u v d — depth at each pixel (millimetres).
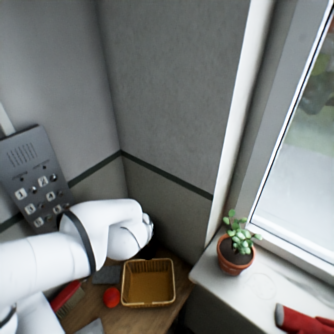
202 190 560
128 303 649
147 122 560
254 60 398
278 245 660
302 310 566
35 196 508
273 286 613
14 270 264
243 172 605
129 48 472
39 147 471
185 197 623
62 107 501
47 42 425
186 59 401
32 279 278
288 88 429
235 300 588
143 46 446
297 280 625
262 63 438
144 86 502
